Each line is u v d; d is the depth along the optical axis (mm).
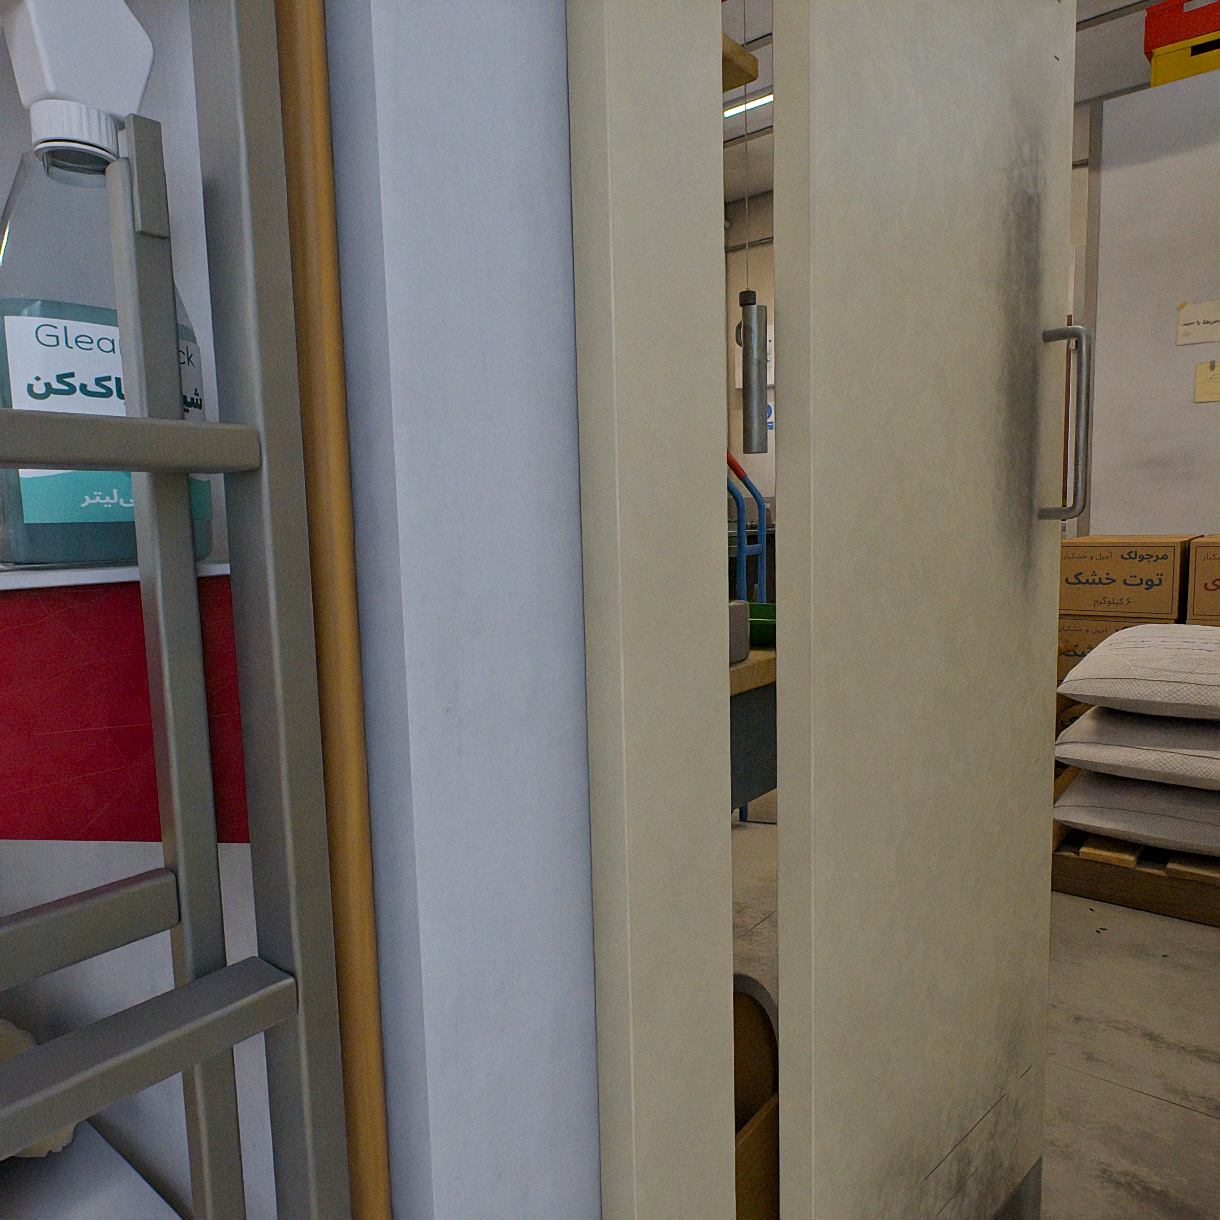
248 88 347
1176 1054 1539
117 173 351
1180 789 2106
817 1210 667
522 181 471
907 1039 748
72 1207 625
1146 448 3403
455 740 453
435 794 445
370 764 453
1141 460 3418
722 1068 620
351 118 411
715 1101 615
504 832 484
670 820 555
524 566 486
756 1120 1033
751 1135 1016
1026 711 876
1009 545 825
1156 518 3406
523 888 498
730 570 7473
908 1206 768
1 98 671
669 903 559
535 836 504
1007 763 853
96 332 386
